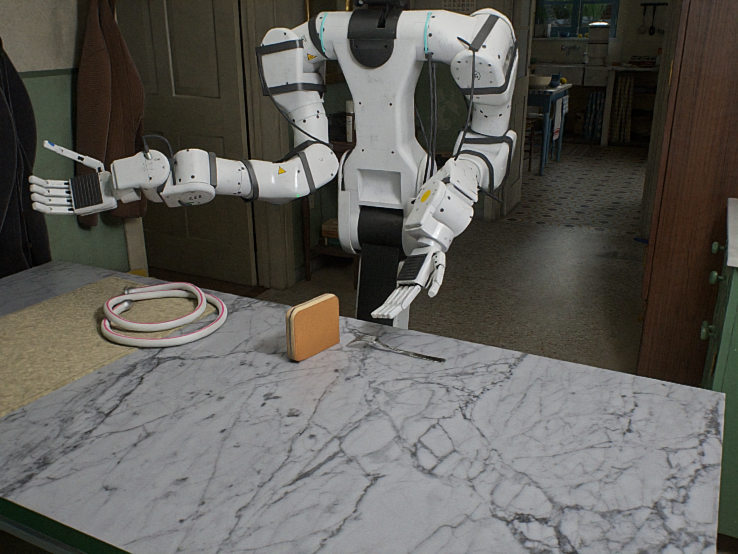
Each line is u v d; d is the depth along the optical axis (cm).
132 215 239.8
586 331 318.2
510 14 452.5
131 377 123.7
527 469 97.6
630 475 96.1
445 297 358.6
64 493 93.3
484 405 113.9
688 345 234.8
